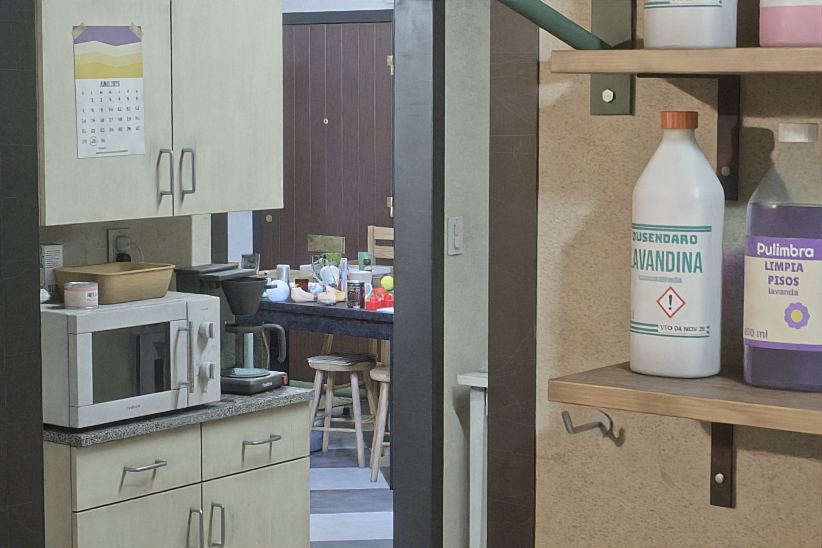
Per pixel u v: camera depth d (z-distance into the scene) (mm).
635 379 1768
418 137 5710
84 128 4079
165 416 4237
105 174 4141
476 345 5945
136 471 4112
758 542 1867
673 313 1765
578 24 1949
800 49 1579
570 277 1981
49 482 4068
